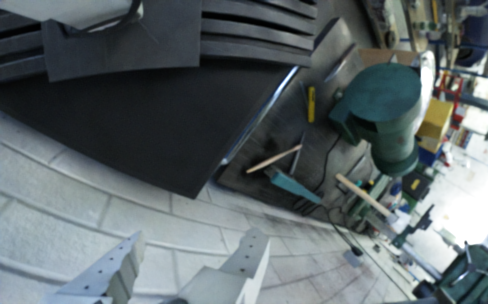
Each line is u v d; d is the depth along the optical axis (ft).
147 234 0.675
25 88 0.333
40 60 0.271
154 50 0.417
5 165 0.315
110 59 0.370
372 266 2.421
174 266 0.624
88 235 0.452
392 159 1.379
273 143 1.548
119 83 0.520
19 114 0.354
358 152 2.309
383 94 0.947
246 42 0.554
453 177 10.760
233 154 1.189
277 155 1.571
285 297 0.821
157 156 0.720
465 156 10.264
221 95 0.720
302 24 0.571
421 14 3.037
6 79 0.228
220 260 0.837
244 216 1.477
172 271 0.595
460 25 2.238
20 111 0.349
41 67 0.281
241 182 1.607
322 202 2.499
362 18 4.212
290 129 1.555
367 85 1.075
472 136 10.055
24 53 0.242
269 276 0.935
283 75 0.801
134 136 0.636
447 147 10.434
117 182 0.793
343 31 1.280
